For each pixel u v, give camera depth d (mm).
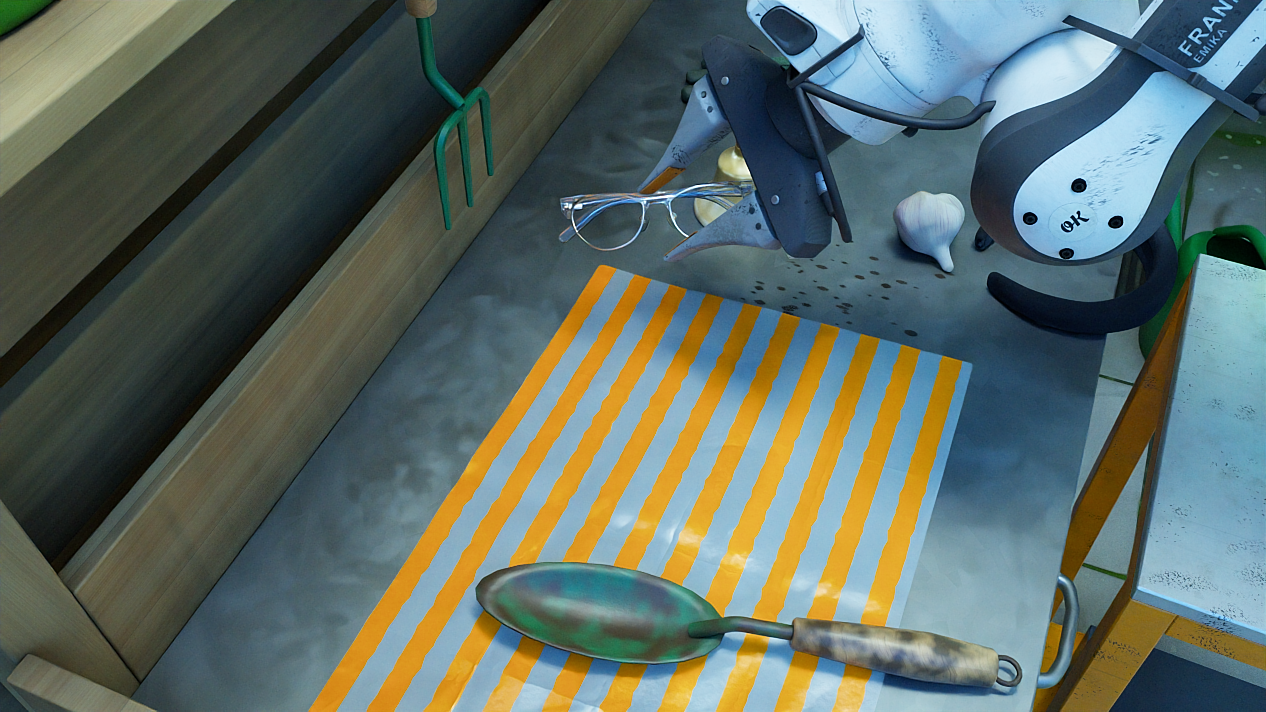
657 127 1080
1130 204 576
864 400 853
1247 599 807
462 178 927
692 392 861
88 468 723
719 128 767
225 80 738
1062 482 803
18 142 374
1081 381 865
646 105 1103
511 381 872
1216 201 2290
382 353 886
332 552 773
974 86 667
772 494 798
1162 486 873
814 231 719
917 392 858
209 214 761
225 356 823
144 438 765
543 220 994
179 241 742
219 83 733
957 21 615
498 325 912
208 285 782
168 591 713
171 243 738
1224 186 2320
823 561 760
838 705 695
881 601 740
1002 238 619
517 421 844
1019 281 937
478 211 973
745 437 831
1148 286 879
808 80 668
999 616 735
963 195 1009
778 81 711
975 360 880
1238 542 839
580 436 833
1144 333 2014
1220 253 1956
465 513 789
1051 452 821
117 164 671
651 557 763
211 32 713
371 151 928
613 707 695
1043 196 581
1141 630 847
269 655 723
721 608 737
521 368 881
